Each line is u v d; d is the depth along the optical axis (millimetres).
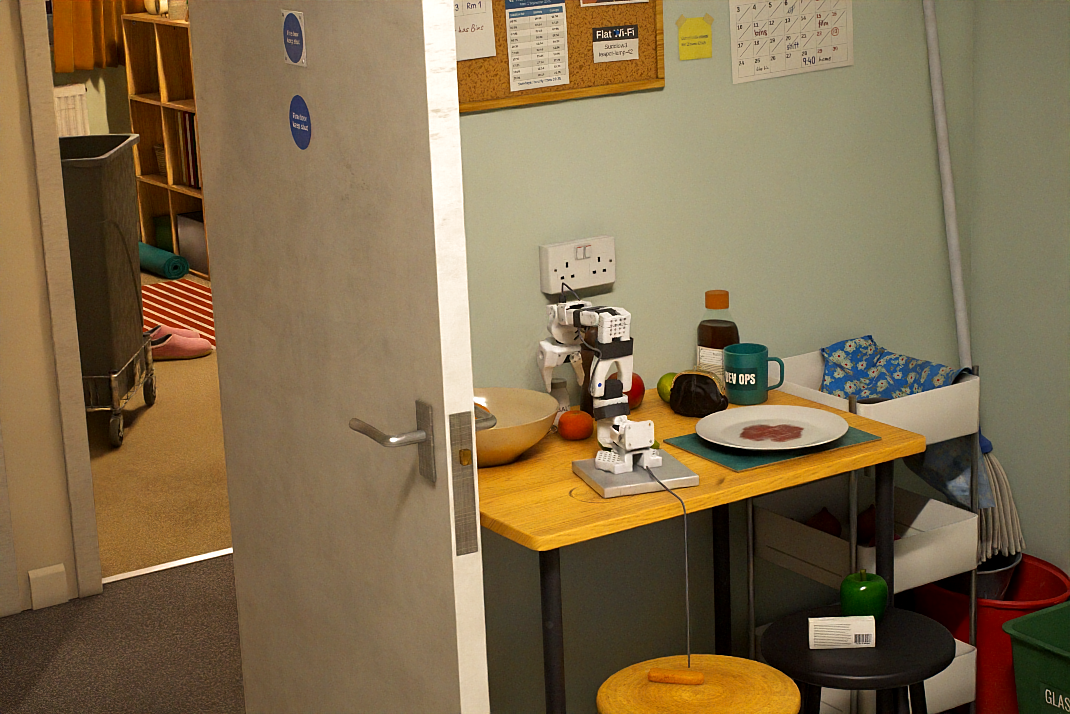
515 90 3677
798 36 4016
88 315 6287
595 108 3791
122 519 5671
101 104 9294
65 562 5070
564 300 3624
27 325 4907
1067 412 4226
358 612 3101
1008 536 4234
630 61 3804
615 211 3857
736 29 3931
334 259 2972
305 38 2940
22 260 4872
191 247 8761
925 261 4311
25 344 4913
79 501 5045
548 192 3768
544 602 3247
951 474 4050
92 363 6328
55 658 4729
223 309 3410
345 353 2991
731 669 3373
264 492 3375
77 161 6138
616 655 4052
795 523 3982
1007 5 4175
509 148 3706
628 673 3375
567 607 3965
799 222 4105
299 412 3184
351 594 3114
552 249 3754
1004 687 4161
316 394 3112
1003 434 4390
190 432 6465
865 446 3533
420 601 2895
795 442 3525
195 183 8714
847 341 4152
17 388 4922
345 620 3152
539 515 3256
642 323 3939
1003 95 4226
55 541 5046
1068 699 3839
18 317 4892
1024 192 4223
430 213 2674
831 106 4096
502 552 3859
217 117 3296
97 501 5834
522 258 3764
